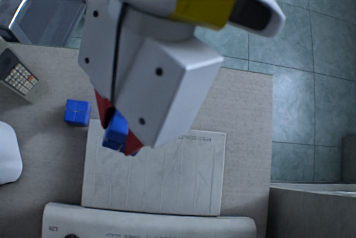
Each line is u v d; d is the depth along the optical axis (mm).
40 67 539
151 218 463
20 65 385
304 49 1526
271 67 1467
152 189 504
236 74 605
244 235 471
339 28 1606
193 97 219
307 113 1459
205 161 528
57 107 533
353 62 1580
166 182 510
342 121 1493
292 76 1481
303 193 485
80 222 431
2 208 481
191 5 171
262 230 558
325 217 412
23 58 536
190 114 237
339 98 1515
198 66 192
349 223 355
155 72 203
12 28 652
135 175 503
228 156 572
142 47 205
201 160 528
